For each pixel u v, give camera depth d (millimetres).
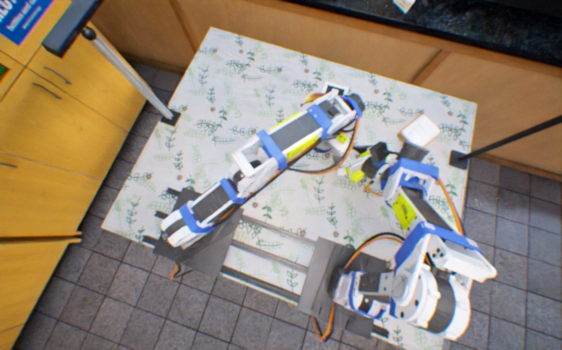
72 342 1257
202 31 1238
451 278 316
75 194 1271
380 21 837
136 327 1275
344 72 888
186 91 868
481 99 1084
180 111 846
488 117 1178
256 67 896
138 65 1739
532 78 910
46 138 1047
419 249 318
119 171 1517
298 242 721
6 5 799
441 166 785
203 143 811
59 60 1004
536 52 774
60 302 1310
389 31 892
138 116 1624
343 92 864
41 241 1166
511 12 820
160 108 750
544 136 1180
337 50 1077
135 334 1266
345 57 1101
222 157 797
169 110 833
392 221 737
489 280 1331
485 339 1252
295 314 1289
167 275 1346
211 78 883
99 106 1252
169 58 1586
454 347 1243
